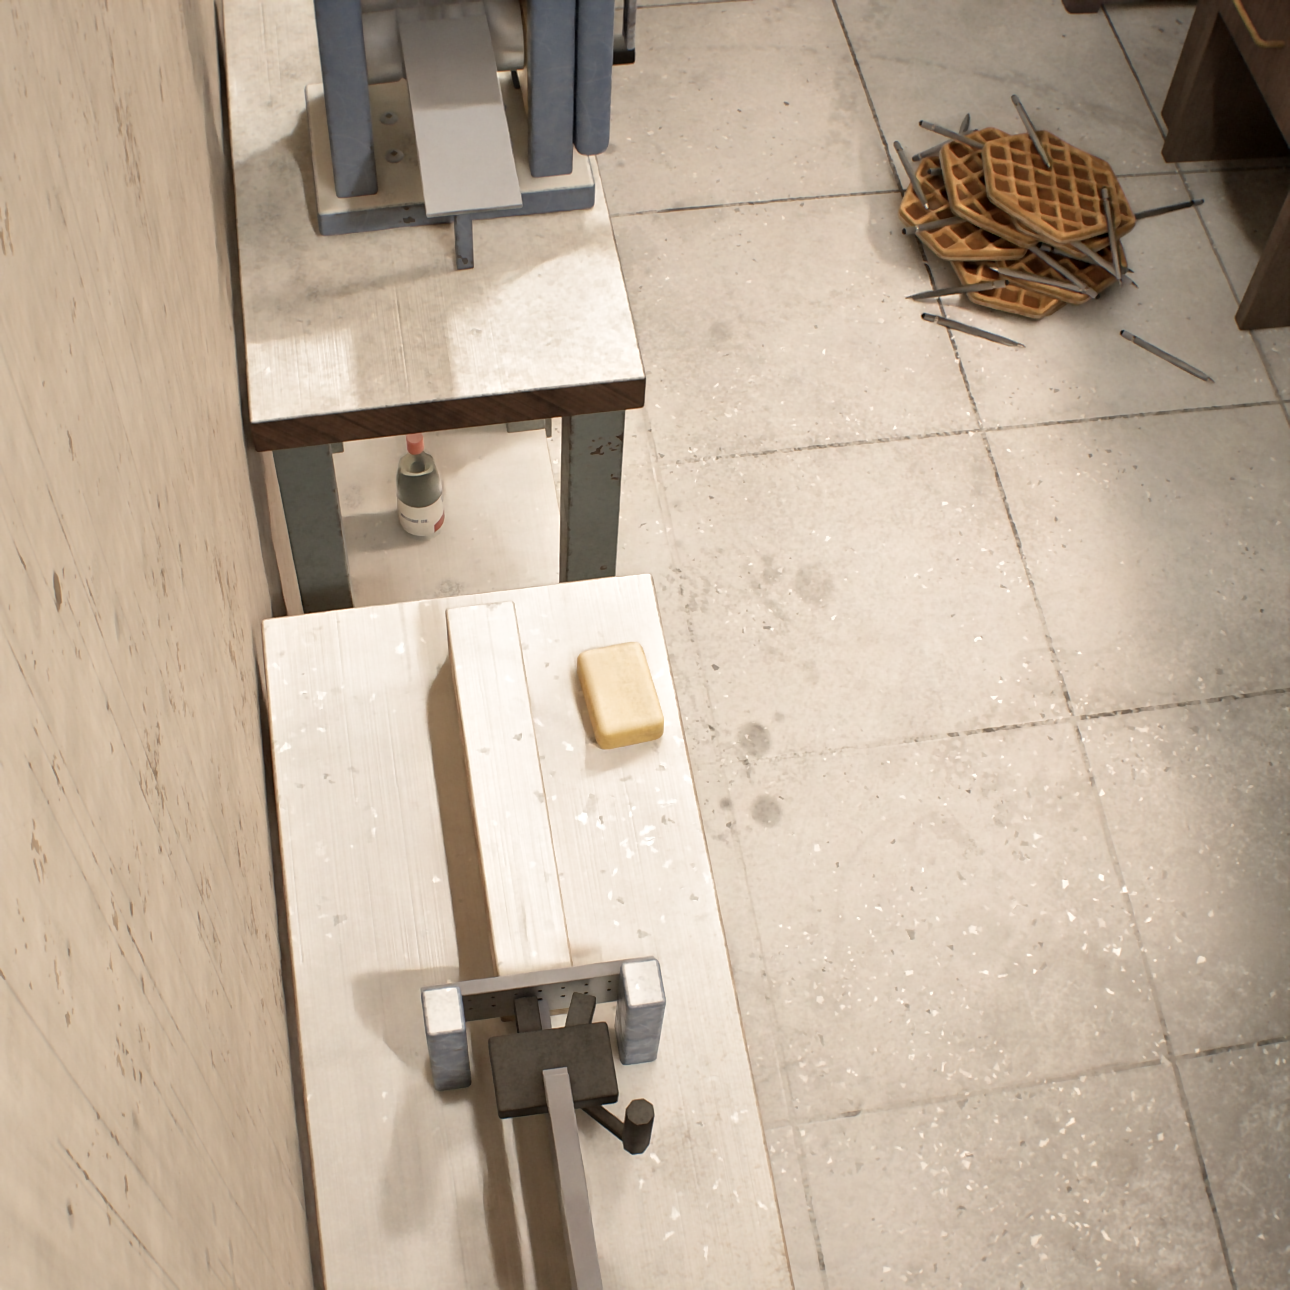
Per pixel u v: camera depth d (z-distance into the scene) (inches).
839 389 91.15
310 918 42.08
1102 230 90.34
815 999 76.33
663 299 93.68
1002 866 79.24
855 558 86.49
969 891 78.68
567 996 39.22
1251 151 99.14
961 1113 74.09
